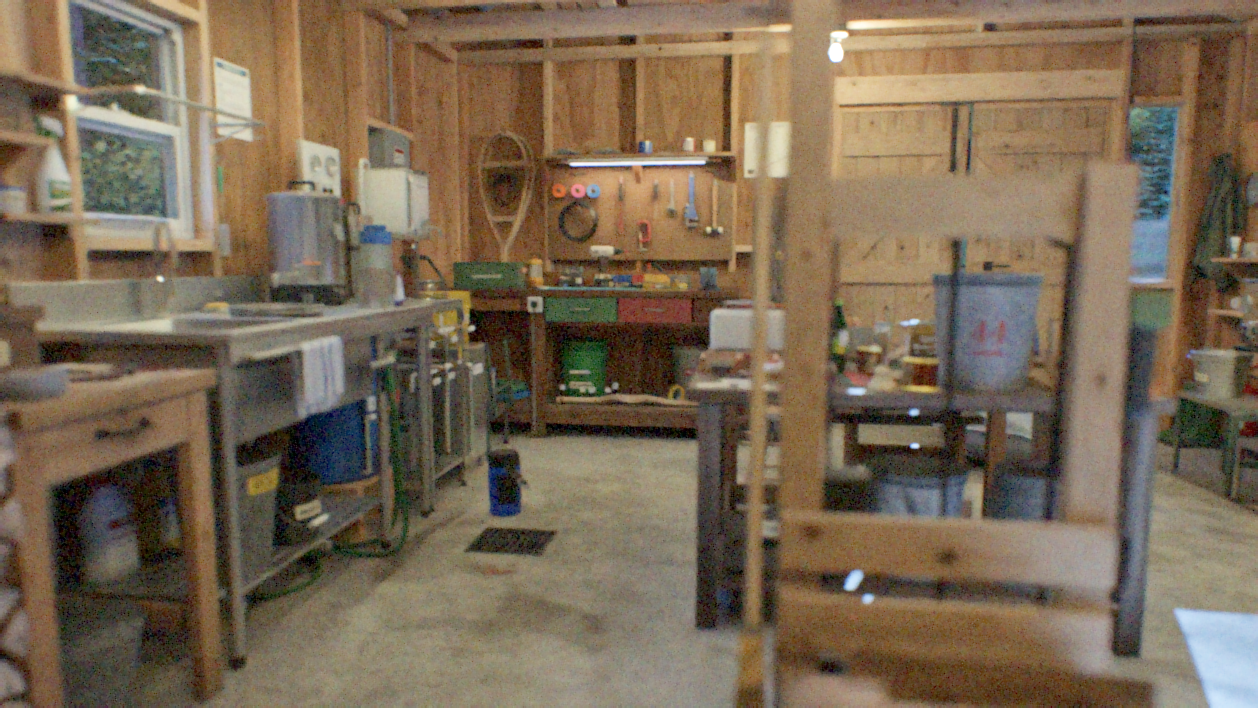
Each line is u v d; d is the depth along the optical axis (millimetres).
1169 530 3330
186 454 1961
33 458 1522
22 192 2168
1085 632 1210
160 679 2146
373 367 2831
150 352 2169
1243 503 3698
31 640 1525
